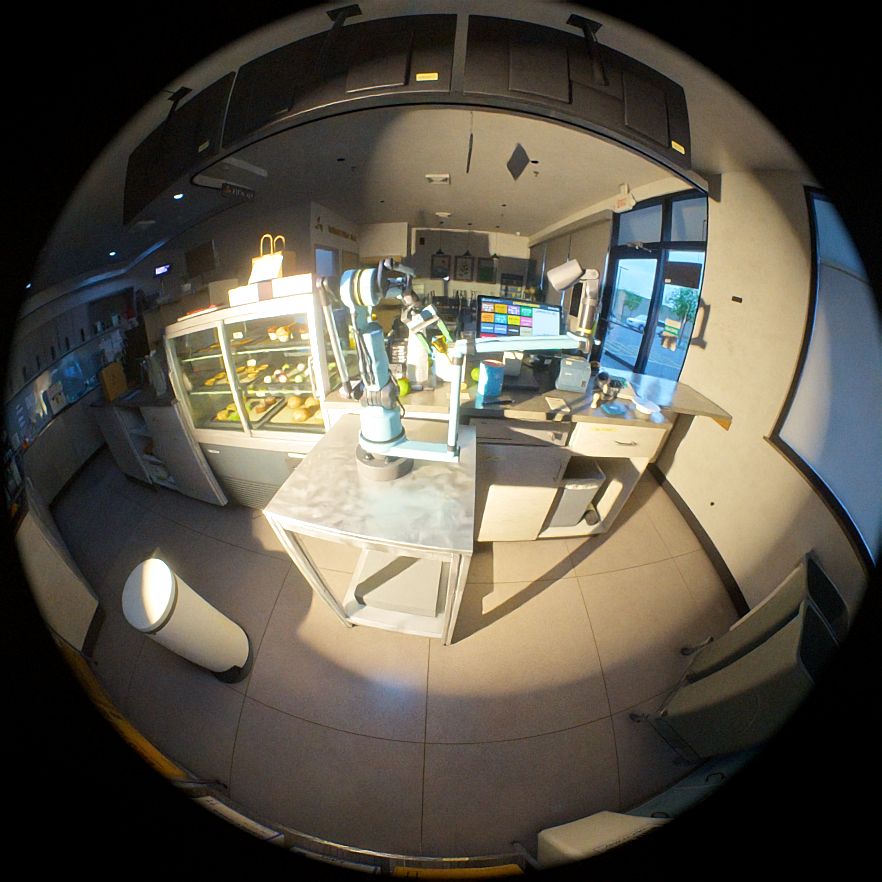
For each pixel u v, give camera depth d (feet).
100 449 4.910
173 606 1.366
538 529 4.298
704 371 4.611
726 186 1.882
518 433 3.257
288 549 1.948
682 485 5.339
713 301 3.894
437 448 2.055
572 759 1.345
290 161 4.871
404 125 4.050
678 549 4.279
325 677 2.412
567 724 1.873
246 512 4.752
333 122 3.321
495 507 3.973
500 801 0.911
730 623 2.328
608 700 2.054
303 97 1.007
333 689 2.282
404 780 1.229
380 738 1.770
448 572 3.734
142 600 1.115
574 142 3.956
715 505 4.073
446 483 2.137
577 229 10.486
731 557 3.211
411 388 3.355
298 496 1.866
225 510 4.659
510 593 3.875
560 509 4.341
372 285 1.269
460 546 1.621
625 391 3.719
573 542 4.767
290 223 9.968
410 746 1.715
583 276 1.358
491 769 1.408
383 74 0.944
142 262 6.172
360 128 3.919
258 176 4.822
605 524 4.562
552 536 4.534
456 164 6.816
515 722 2.027
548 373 4.372
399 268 1.442
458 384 1.665
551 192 8.328
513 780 1.212
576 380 3.570
